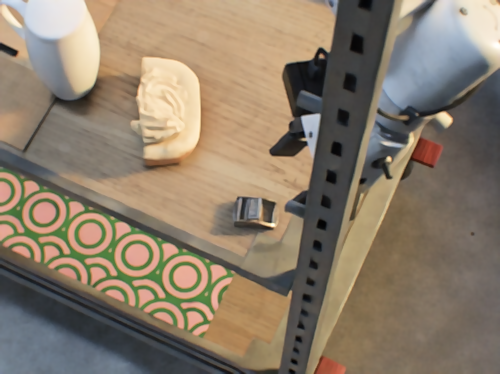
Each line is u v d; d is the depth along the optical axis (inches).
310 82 35.91
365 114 30.06
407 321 71.14
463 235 73.72
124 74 49.32
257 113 48.54
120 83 49.12
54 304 71.42
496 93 78.37
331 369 64.66
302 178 47.23
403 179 73.65
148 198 46.77
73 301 63.70
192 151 47.72
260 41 50.11
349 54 27.79
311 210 37.22
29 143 47.82
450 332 70.84
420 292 71.99
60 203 63.22
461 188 75.18
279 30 50.37
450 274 72.53
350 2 25.79
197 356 61.74
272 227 46.03
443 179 75.46
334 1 34.20
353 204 40.37
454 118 77.47
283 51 49.89
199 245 45.86
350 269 65.26
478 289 72.10
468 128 77.15
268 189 47.00
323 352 70.23
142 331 62.99
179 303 60.75
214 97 48.86
